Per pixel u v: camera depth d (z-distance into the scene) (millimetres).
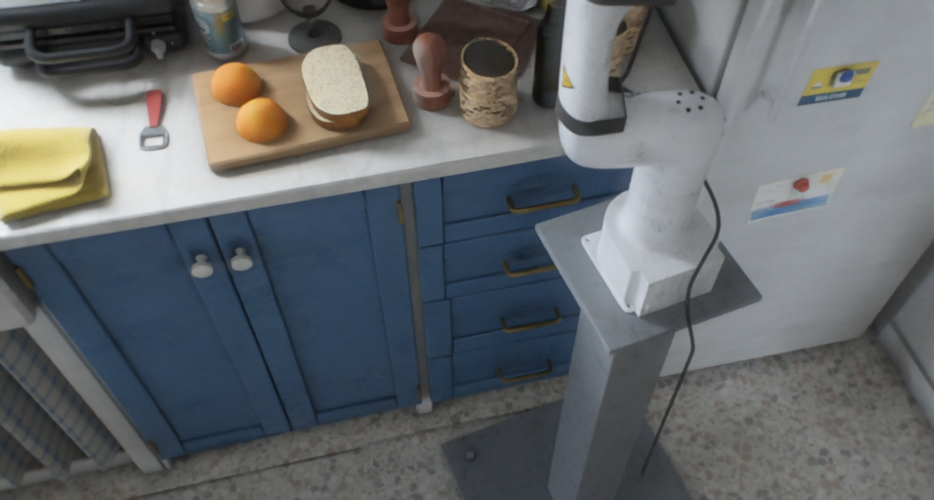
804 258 1680
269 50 1400
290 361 1628
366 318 1579
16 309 1290
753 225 1544
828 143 1395
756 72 1222
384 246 1404
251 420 1793
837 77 1256
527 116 1308
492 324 1695
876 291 1860
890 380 2025
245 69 1297
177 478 1904
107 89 1348
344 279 1466
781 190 1473
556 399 2001
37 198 1196
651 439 1927
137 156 1266
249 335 1527
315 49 1323
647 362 1274
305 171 1247
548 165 1329
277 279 1424
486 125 1286
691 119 891
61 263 1282
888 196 1563
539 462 1898
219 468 1915
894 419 1969
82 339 1429
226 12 1312
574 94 850
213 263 1344
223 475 1906
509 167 1312
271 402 1737
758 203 1490
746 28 1186
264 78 1332
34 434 1653
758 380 2027
